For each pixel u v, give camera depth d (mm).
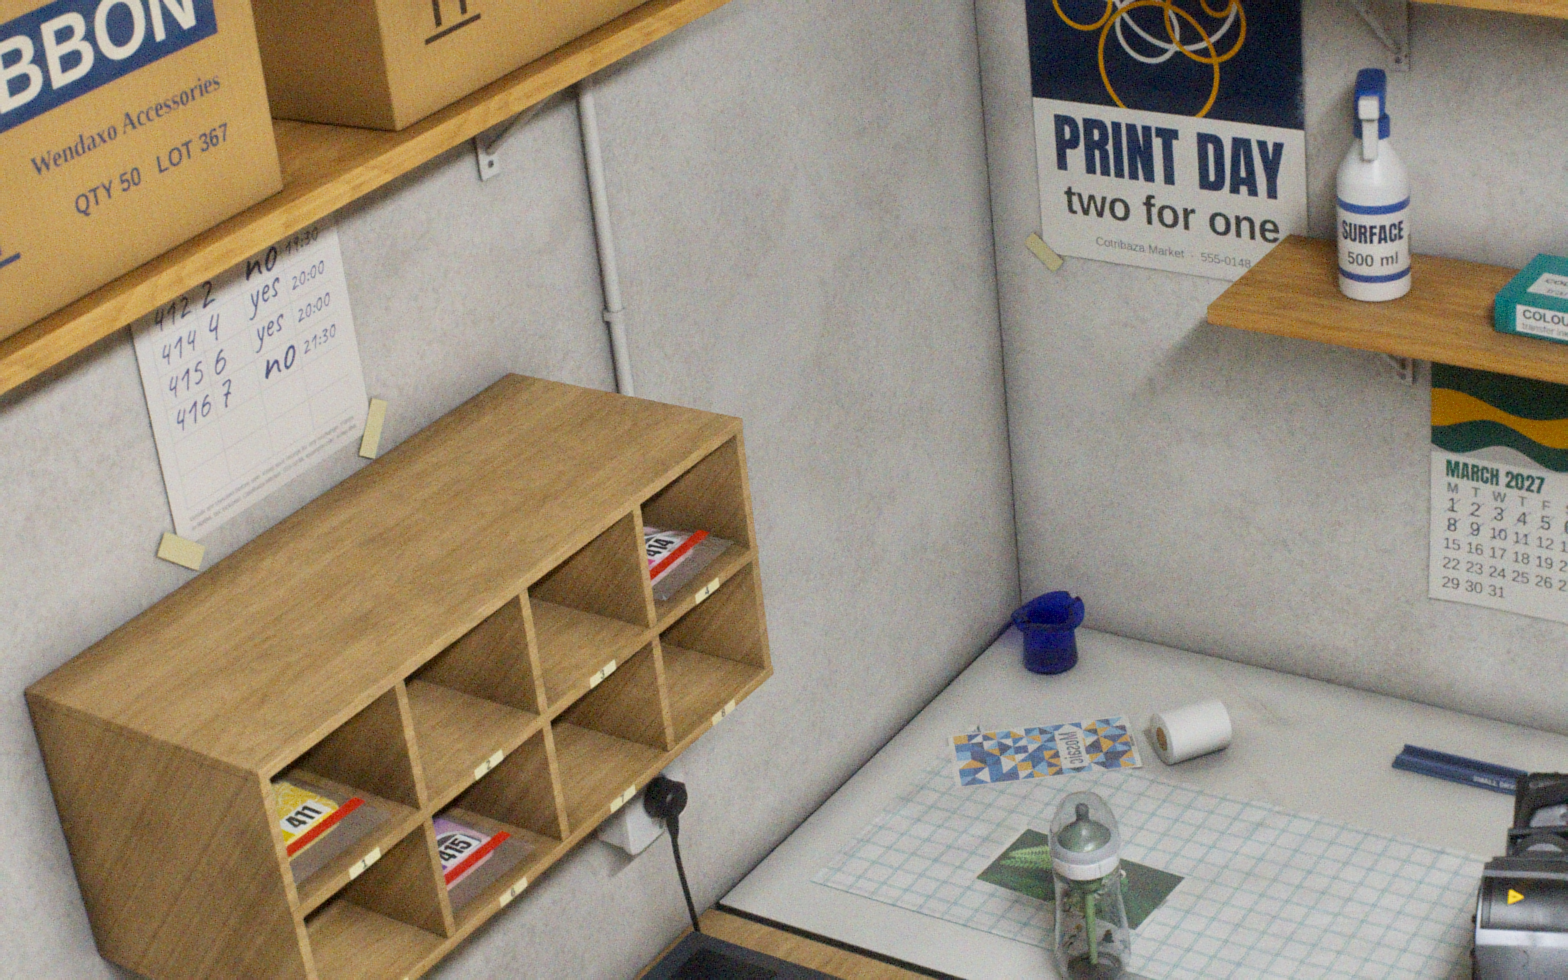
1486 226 2434
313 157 1628
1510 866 1770
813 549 2576
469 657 1884
